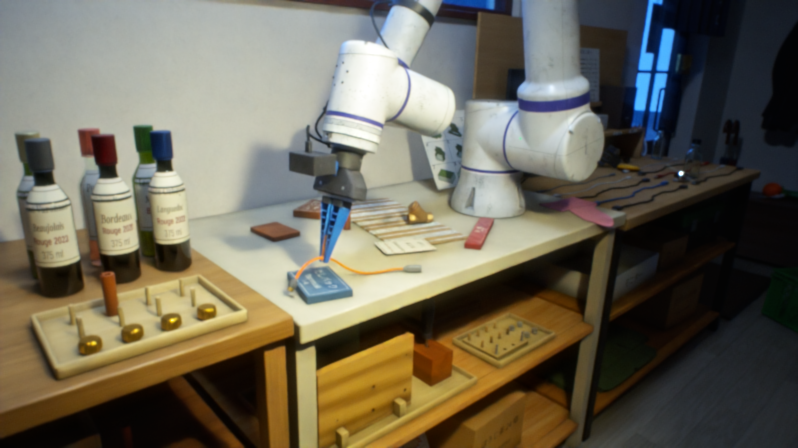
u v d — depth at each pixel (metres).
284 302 0.867
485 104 1.308
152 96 1.180
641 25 2.556
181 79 1.212
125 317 0.751
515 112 1.274
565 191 1.770
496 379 1.271
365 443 1.037
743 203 2.276
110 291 0.740
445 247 1.144
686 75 3.272
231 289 0.862
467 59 1.816
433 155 1.581
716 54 3.266
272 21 1.322
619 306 1.674
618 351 2.058
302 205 1.371
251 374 1.267
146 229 0.971
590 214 1.412
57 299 0.811
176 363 0.675
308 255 1.077
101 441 1.033
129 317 0.751
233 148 1.337
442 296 1.678
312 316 0.822
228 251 1.089
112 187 0.831
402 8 1.041
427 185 1.715
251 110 1.343
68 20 1.042
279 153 1.427
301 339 0.802
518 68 1.940
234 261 1.036
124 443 0.987
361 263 1.042
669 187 1.869
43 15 1.014
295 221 1.301
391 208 1.421
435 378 1.230
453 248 1.139
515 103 1.312
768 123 3.200
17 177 1.050
